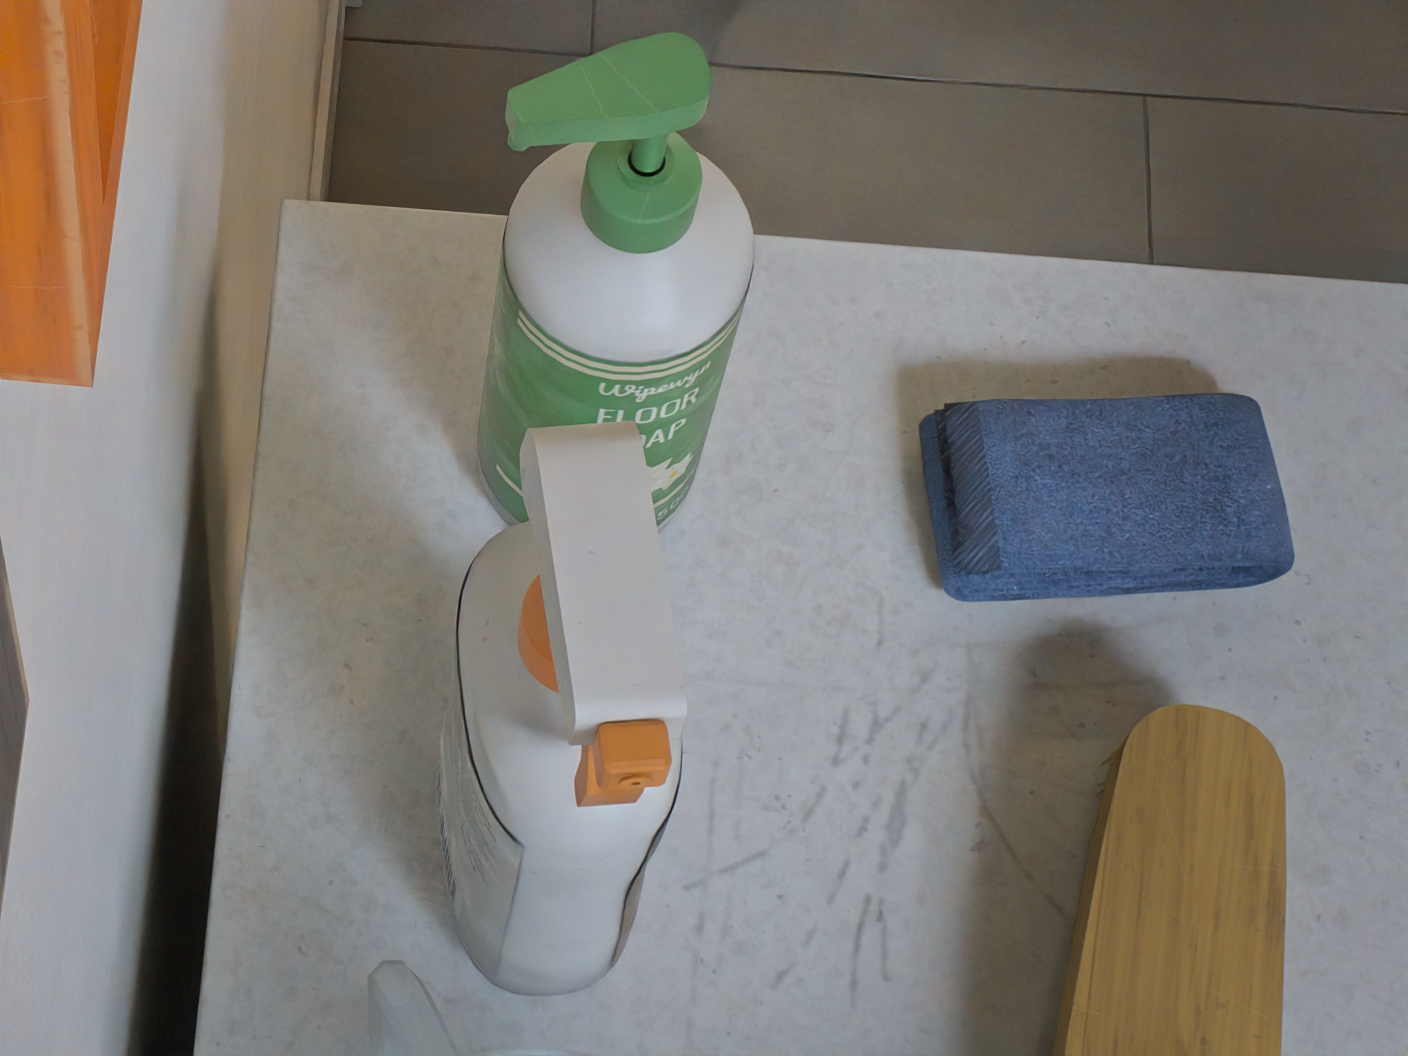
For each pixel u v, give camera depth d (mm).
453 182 2030
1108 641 992
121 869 898
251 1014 946
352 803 974
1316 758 973
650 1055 937
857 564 1005
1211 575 987
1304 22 2066
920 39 2068
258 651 997
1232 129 2032
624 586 735
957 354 1038
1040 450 993
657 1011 943
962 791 971
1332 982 942
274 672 994
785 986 946
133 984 982
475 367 1040
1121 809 922
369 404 1035
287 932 957
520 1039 940
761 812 970
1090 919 908
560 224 873
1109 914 908
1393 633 991
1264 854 915
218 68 1034
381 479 1023
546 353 890
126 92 536
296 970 951
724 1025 941
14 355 512
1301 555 1003
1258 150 2024
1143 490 986
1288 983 943
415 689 990
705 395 920
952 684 987
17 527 585
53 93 436
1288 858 959
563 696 740
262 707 989
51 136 446
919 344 1040
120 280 750
